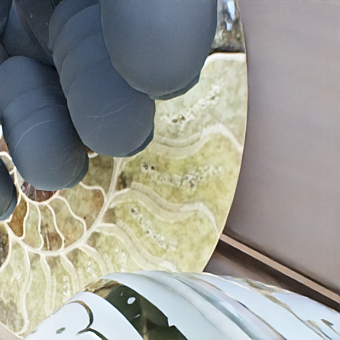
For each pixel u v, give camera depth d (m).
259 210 0.085
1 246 0.110
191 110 0.077
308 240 0.080
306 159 0.079
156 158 0.082
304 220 0.080
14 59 0.062
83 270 0.096
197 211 0.079
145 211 0.085
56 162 0.062
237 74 0.071
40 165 0.062
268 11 0.079
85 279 0.096
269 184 0.083
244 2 0.081
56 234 0.099
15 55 0.062
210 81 0.074
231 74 0.072
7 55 0.063
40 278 0.104
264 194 0.084
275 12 0.078
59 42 0.052
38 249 0.103
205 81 0.074
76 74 0.051
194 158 0.077
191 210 0.079
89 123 0.051
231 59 0.072
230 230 0.089
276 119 0.081
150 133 0.058
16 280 0.109
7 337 0.133
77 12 0.050
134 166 0.085
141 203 0.085
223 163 0.075
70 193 0.095
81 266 0.096
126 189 0.087
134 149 0.056
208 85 0.074
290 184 0.081
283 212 0.082
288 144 0.080
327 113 0.076
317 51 0.075
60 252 0.099
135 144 0.054
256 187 0.084
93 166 0.090
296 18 0.076
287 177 0.081
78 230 0.095
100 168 0.089
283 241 0.083
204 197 0.077
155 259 0.085
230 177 0.074
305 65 0.077
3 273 0.111
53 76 0.064
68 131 0.062
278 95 0.080
